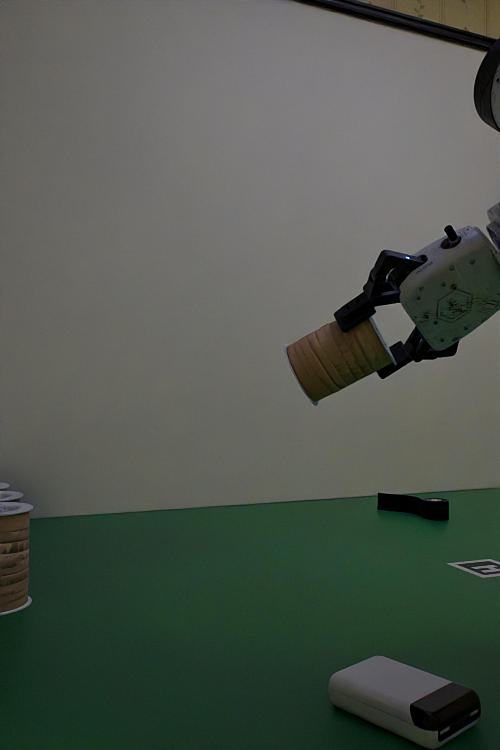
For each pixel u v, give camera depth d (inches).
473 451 59.21
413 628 24.76
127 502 46.96
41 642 23.09
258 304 51.23
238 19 51.02
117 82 47.24
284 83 52.47
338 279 54.08
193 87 49.48
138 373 47.44
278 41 52.33
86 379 46.00
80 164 46.11
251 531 41.13
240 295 50.65
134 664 21.34
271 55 52.07
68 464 45.42
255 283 51.16
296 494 52.21
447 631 24.49
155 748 16.40
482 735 17.16
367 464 54.84
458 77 59.33
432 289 26.21
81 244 46.04
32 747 16.40
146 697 19.08
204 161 49.71
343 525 43.18
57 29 45.67
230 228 50.43
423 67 57.84
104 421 46.43
